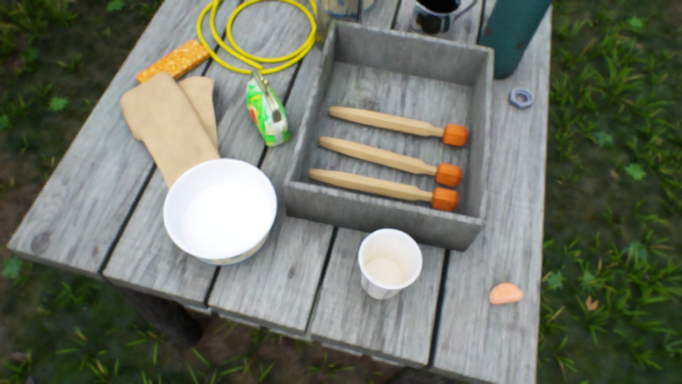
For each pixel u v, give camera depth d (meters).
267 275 0.613
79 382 1.214
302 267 0.620
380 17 0.855
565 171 1.599
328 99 0.747
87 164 0.680
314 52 0.806
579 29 1.940
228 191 0.660
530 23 0.690
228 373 1.242
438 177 0.663
